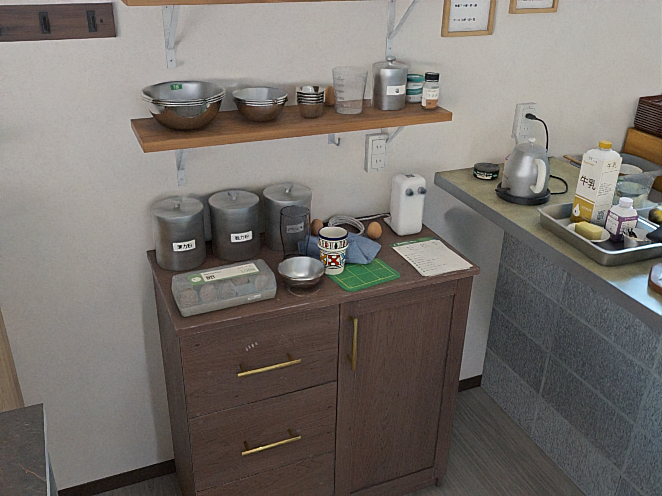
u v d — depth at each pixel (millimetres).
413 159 2126
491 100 2149
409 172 2142
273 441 1826
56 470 2094
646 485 1972
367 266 1827
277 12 1748
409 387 1964
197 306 1576
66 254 1803
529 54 2130
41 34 1534
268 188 1904
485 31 2005
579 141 2382
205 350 1603
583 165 1759
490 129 2198
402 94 1841
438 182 2170
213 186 1889
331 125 1709
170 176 1825
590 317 2078
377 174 2096
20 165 1657
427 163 2155
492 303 2568
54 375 1947
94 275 1862
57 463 2084
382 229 2052
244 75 1786
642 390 1926
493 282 2520
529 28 2087
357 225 2051
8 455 1152
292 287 1718
